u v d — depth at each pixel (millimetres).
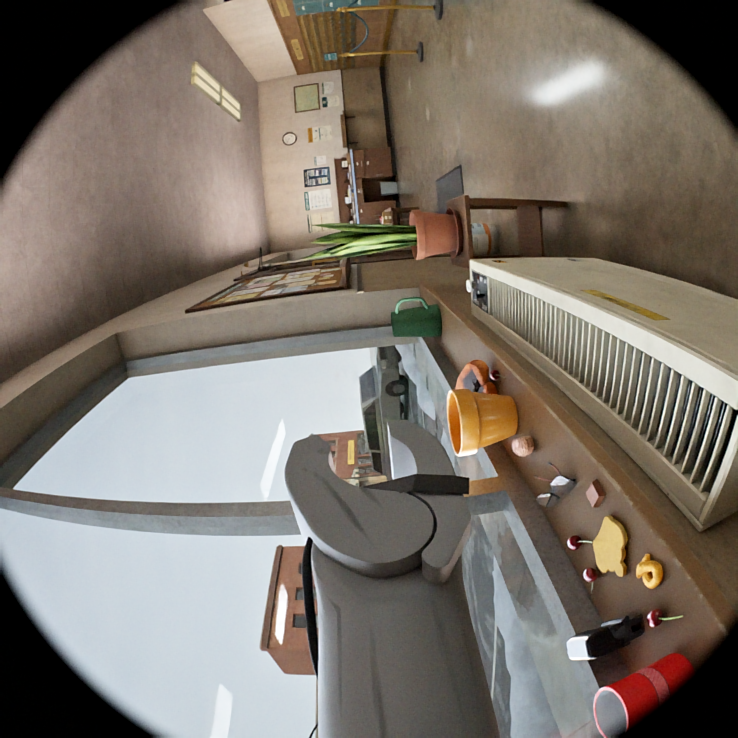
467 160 2910
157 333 1949
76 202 1917
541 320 796
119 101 2124
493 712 90
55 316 1824
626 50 740
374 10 4246
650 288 713
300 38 5030
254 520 734
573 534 535
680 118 680
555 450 606
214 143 4741
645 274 934
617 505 412
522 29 1318
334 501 166
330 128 7585
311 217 8382
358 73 7048
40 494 744
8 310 1347
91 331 2167
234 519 731
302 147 7714
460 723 78
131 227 2787
